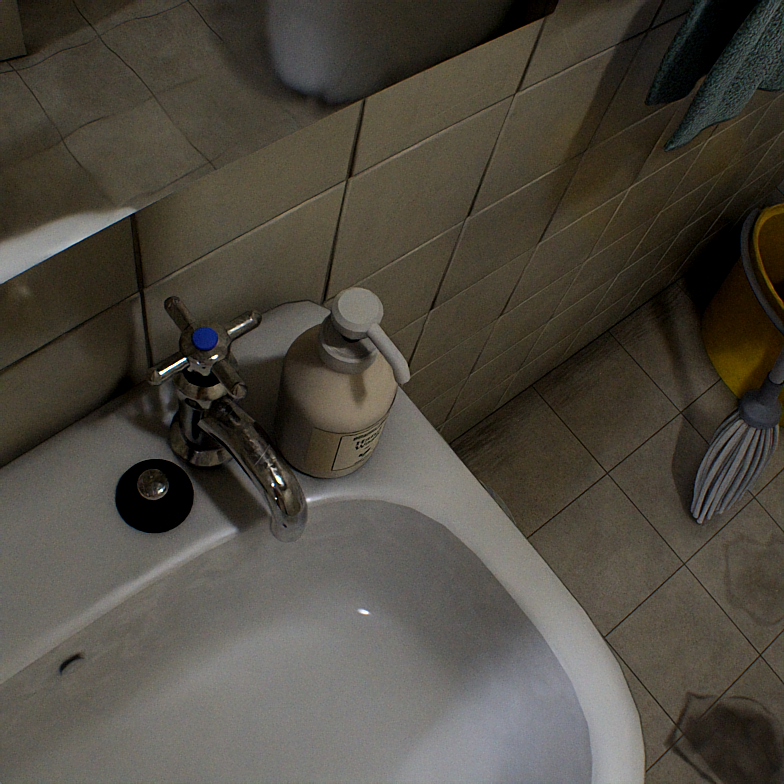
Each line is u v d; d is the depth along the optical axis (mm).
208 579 618
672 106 915
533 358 1459
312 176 566
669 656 1465
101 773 628
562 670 585
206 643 672
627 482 1585
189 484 583
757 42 647
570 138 802
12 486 567
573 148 827
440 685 684
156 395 610
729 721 1433
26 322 484
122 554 562
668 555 1541
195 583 609
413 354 1015
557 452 1586
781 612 1531
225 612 671
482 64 590
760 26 595
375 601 699
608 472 1587
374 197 645
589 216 1035
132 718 646
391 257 753
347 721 675
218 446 586
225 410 536
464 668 674
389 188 649
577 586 1490
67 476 577
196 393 515
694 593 1519
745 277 1563
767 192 1705
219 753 651
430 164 661
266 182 536
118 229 476
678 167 1123
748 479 1492
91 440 589
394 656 694
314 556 670
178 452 590
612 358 1687
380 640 697
